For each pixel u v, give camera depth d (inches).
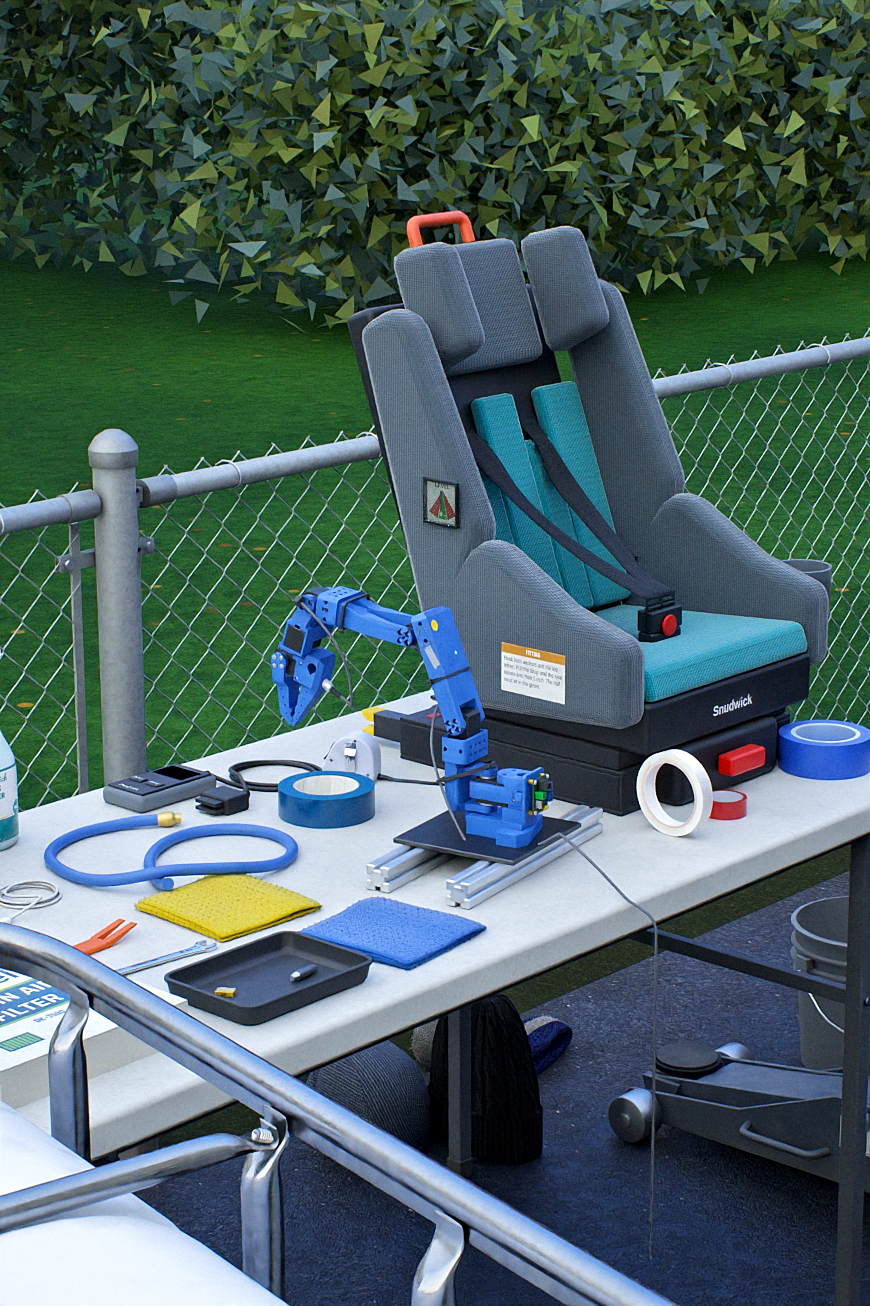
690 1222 156.44
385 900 120.65
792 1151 158.72
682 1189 160.48
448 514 134.75
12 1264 54.53
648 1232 155.28
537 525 143.06
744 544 142.70
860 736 139.81
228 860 127.41
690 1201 158.98
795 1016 185.48
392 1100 163.33
